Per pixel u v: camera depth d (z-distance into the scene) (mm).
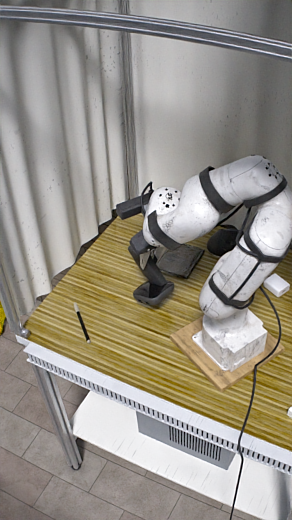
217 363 1350
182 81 1419
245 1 1175
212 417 1278
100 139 1503
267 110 1366
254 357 1368
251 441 1242
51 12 694
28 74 1128
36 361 1415
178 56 1367
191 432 1301
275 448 1230
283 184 1001
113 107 1498
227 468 1773
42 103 1200
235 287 1047
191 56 1353
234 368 1338
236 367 1331
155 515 1915
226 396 1315
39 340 1416
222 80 1349
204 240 1664
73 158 1430
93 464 2040
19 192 1260
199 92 1419
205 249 1639
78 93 1316
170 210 1116
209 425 1268
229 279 1041
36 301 2563
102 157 1549
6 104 1091
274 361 1382
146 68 1420
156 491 1975
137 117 1570
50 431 2126
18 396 2226
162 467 1790
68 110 1322
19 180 1238
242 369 1345
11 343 2402
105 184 1621
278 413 1286
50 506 1924
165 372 1358
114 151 1605
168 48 1357
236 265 1011
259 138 1432
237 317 1275
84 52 1278
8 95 1081
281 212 997
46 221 1428
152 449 1832
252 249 969
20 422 2148
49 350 1398
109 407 1935
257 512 1689
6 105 1092
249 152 1473
